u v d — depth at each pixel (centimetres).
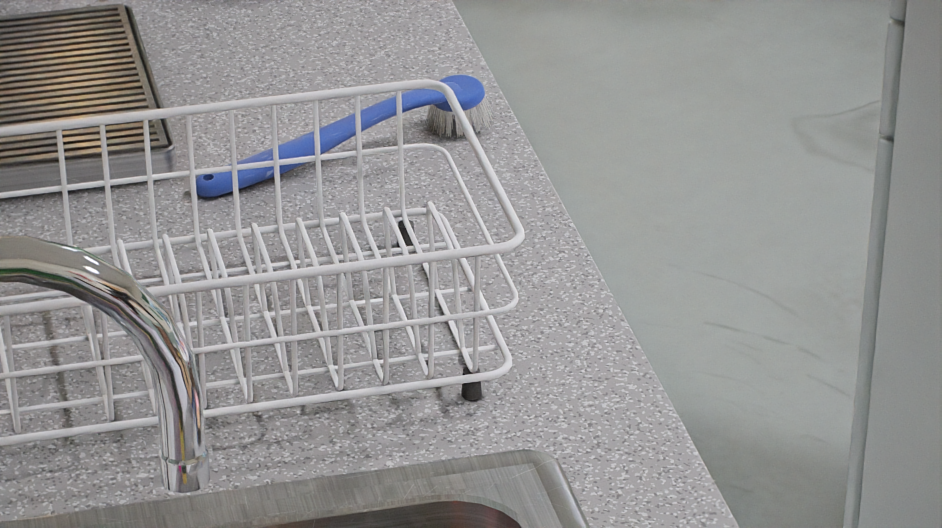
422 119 219.3
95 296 135.1
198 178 209.1
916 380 290.8
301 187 210.5
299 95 196.0
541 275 199.5
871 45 430.6
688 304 368.3
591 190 393.9
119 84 223.8
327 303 196.6
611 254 379.2
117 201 209.0
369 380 188.4
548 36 434.3
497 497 176.6
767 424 344.8
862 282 372.5
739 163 400.0
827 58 427.1
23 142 215.8
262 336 193.1
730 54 428.6
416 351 186.7
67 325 194.6
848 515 305.6
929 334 287.0
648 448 181.4
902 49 273.1
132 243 199.0
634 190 393.8
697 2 443.8
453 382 184.0
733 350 358.9
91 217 207.0
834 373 354.2
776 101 415.6
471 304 196.3
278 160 198.2
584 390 187.1
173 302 189.4
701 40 432.6
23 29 227.0
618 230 384.5
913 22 270.9
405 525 177.2
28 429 183.9
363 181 211.1
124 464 180.5
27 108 215.5
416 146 200.2
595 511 175.7
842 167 398.7
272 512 175.5
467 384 185.5
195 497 176.7
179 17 234.8
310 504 176.2
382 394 187.0
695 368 355.5
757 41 432.2
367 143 216.1
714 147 404.0
